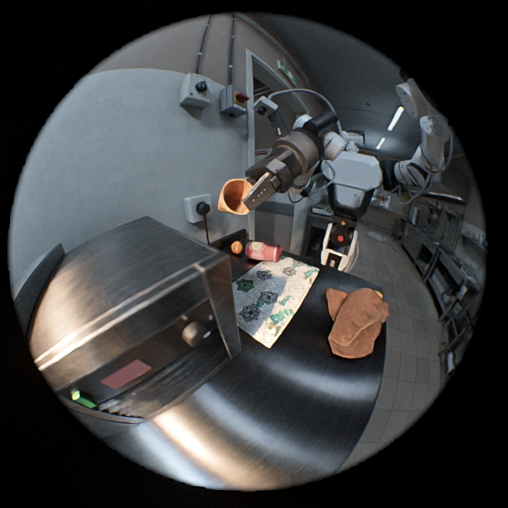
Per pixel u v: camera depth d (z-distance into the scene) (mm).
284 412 108
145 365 63
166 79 126
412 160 117
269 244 470
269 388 153
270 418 100
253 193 183
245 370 187
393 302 1095
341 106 1257
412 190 2143
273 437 65
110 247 132
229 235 601
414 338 512
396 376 325
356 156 352
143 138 212
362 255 2236
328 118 145
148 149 240
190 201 375
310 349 213
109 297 60
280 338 245
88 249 131
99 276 77
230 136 426
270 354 215
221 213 544
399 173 226
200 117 300
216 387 154
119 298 62
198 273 91
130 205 267
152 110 178
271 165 170
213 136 375
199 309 101
